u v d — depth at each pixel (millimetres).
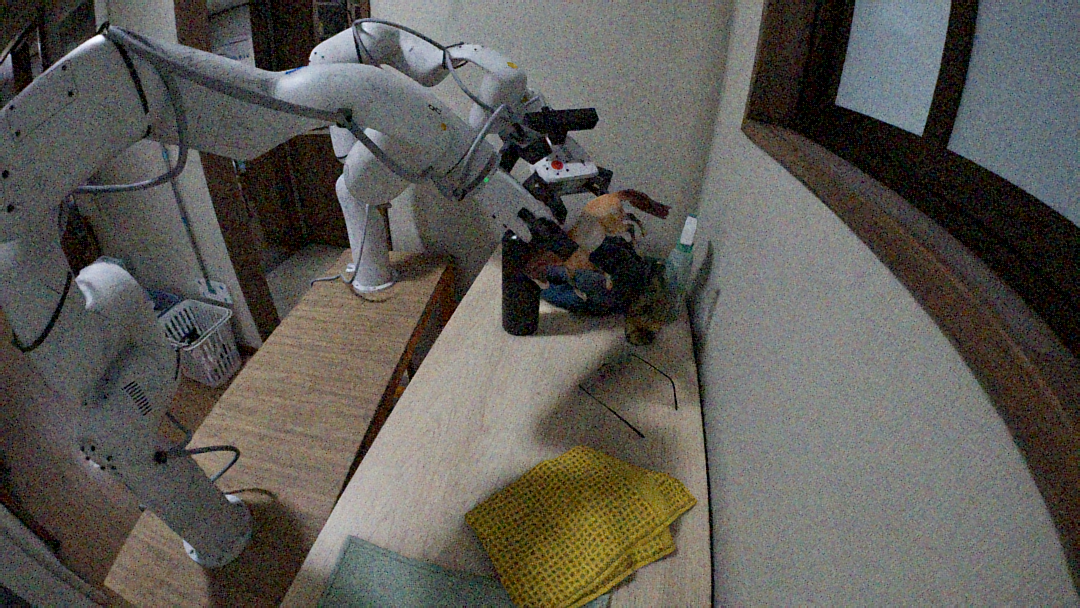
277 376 759
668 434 600
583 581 407
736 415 502
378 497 492
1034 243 140
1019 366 104
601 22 774
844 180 298
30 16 808
